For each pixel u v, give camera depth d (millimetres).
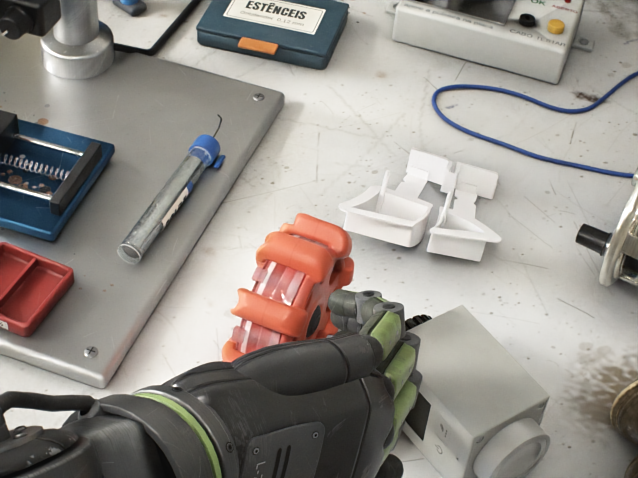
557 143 845
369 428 505
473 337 644
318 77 878
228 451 446
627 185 819
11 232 730
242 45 871
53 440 386
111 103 822
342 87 872
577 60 917
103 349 671
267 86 866
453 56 905
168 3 931
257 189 789
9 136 762
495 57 892
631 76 903
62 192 726
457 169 784
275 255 611
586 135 854
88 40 831
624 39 942
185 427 436
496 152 833
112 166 777
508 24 887
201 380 462
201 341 696
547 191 809
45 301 678
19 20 622
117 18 913
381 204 761
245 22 891
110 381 671
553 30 881
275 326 596
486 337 645
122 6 915
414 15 892
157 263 720
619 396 638
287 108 850
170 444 422
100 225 739
